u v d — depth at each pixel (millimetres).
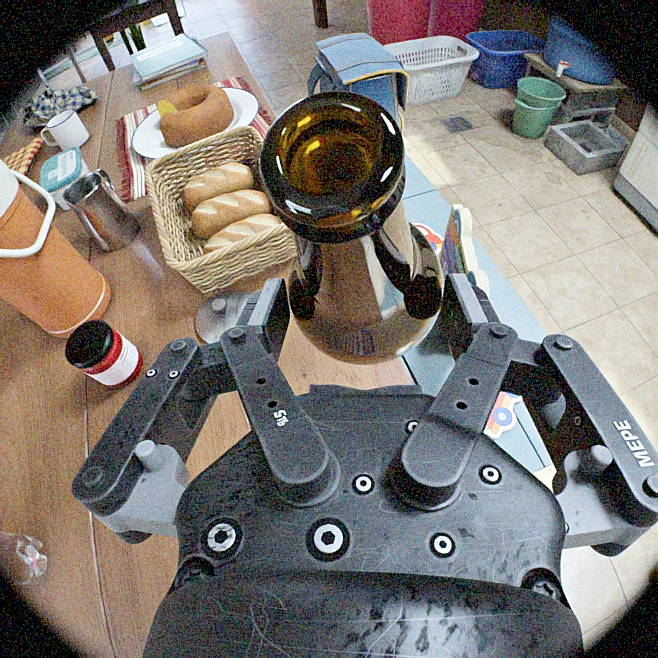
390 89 777
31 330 523
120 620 325
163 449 90
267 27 3025
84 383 467
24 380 479
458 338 126
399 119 896
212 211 529
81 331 409
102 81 999
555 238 1473
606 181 1625
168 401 96
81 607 332
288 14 3178
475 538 62
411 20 2058
